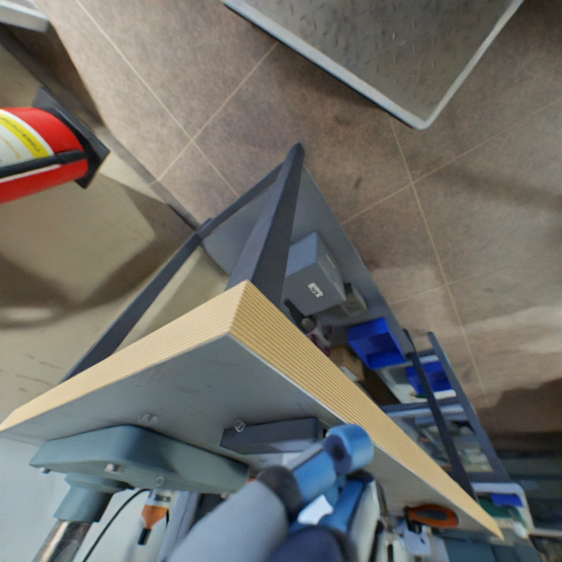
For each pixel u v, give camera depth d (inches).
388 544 48.82
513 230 35.12
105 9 23.90
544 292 42.33
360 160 30.87
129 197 30.39
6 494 13.57
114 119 30.64
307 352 5.85
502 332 50.81
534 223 34.08
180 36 24.66
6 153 16.14
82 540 11.74
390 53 19.13
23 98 24.39
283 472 3.09
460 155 29.31
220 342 3.97
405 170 31.11
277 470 3.10
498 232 35.58
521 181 30.55
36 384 16.89
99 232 25.24
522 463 99.50
